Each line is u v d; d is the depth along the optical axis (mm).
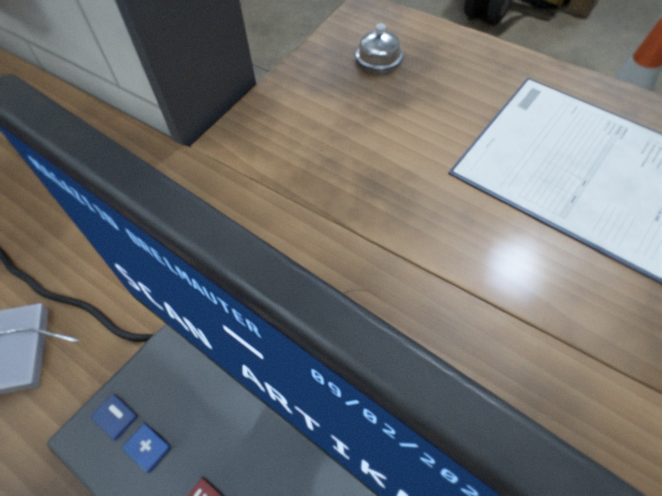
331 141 706
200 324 328
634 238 601
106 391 493
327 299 204
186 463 455
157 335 522
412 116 726
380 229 625
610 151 674
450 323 556
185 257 226
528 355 534
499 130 701
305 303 203
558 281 579
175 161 697
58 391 532
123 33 595
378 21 846
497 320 556
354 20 850
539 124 705
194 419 476
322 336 196
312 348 199
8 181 688
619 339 540
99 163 247
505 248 604
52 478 487
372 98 749
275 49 2316
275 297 205
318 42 823
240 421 473
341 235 623
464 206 639
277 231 629
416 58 793
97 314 568
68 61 739
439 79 766
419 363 188
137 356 511
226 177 678
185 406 482
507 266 591
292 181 671
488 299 570
